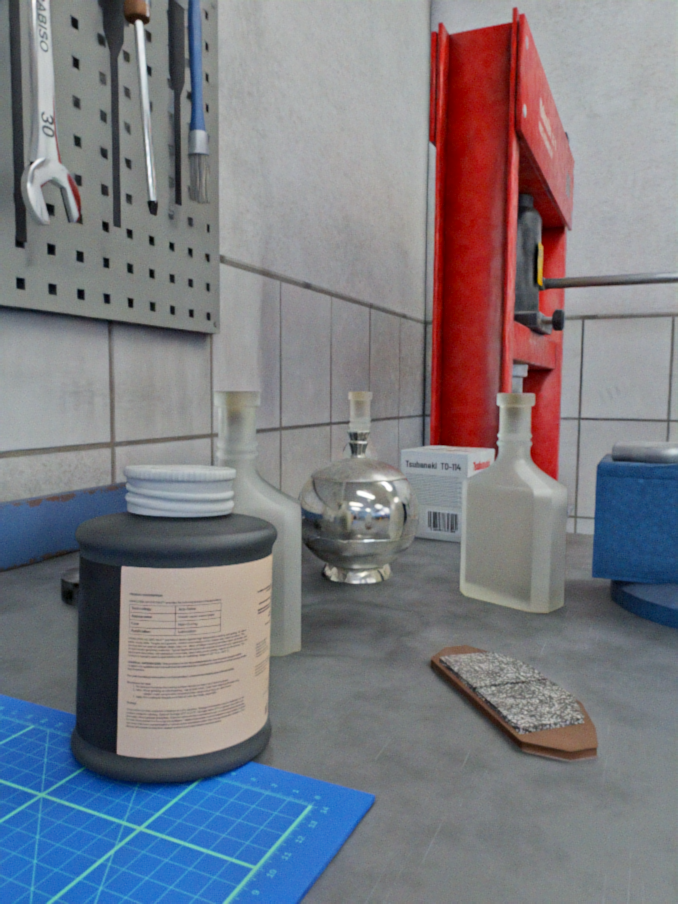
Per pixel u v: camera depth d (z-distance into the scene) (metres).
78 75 0.712
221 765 0.294
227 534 0.294
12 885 0.231
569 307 1.737
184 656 0.286
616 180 1.673
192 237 0.897
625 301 1.685
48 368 0.719
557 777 0.303
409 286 1.759
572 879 0.240
